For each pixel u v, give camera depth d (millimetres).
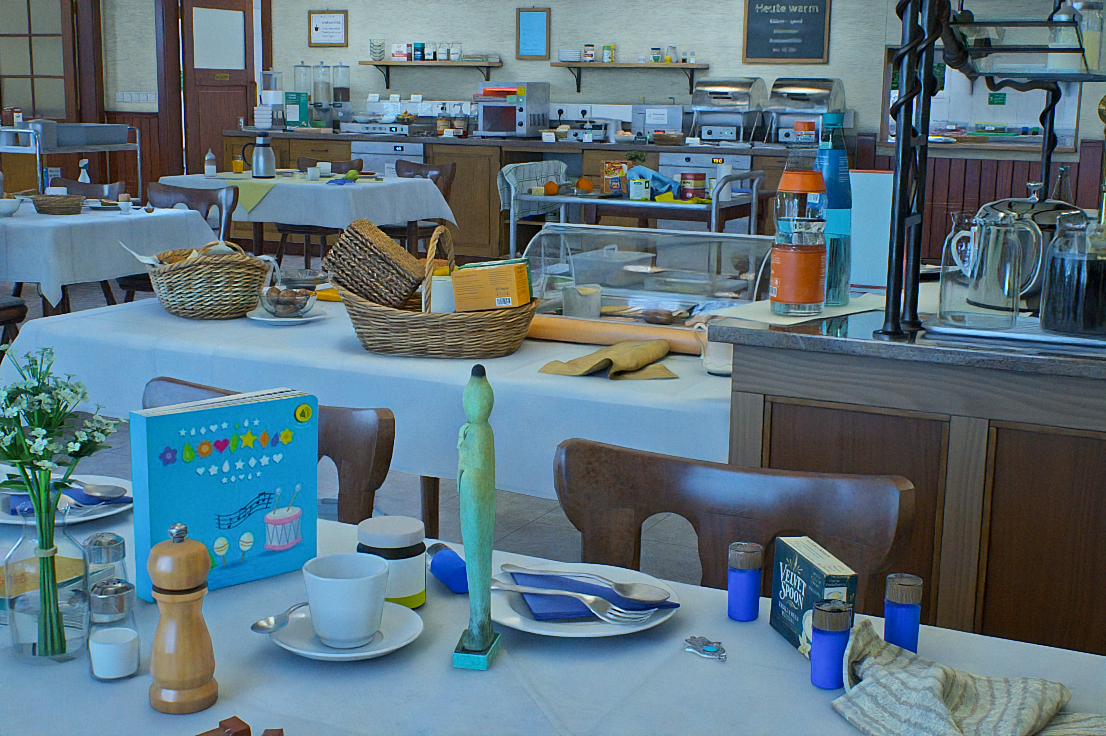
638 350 2679
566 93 10193
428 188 7907
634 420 2474
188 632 1188
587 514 1836
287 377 2788
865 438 2219
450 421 2638
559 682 1271
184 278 3089
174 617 1186
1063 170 8797
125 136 8979
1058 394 2074
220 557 1483
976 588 2178
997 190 8988
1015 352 2074
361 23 10841
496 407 2587
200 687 1198
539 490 2565
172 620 1187
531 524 4263
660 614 1382
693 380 2591
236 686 1249
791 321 2309
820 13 9300
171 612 1184
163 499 1430
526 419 2564
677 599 1420
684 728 1184
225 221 6230
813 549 1364
